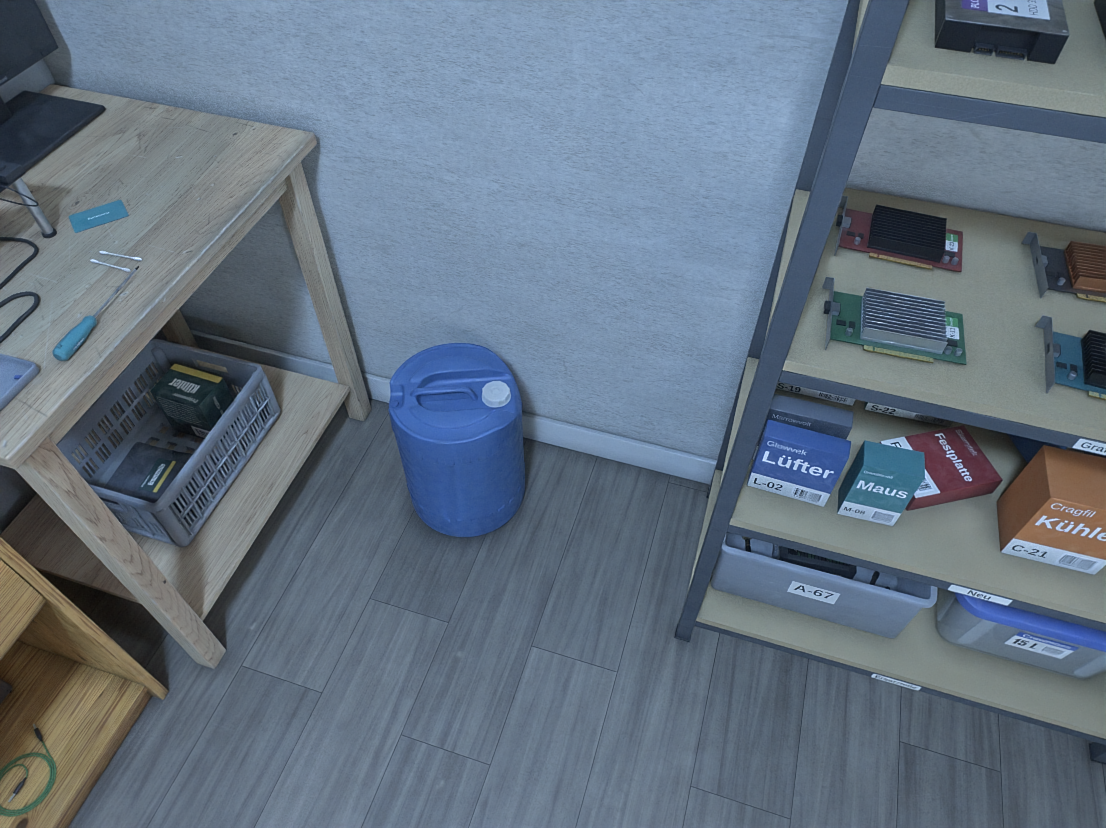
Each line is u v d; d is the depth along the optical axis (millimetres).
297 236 1578
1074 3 758
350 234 1659
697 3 1096
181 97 1516
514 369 1832
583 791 1472
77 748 1445
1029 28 668
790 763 1505
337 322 1769
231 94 1473
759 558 1450
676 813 1449
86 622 1311
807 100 1151
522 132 1341
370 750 1518
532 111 1304
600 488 1908
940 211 1172
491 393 1618
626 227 1425
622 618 1693
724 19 1101
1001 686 1480
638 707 1572
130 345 1132
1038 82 661
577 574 1760
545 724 1550
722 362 1607
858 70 690
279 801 1460
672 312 1546
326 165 1533
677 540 1816
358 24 1282
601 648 1650
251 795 1467
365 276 1745
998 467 1338
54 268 1206
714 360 1610
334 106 1421
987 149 1125
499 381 1641
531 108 1301
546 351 1749
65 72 1560
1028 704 1459
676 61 1167
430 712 1565
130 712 1497
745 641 1661
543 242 1512
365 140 1457
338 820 1440
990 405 930
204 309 2037
